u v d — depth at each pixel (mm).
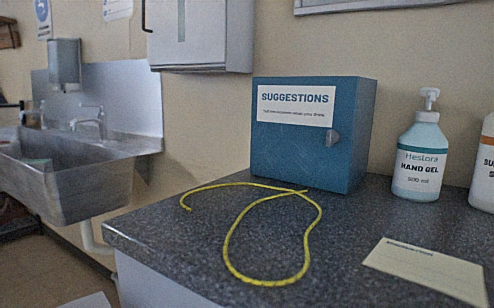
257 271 291
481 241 347
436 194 478
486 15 499
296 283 273
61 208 793
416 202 480
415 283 268
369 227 390
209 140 925
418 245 340
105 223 385
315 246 340
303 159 535
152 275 355
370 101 553
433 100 406
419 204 471
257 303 252
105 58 1168
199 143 952
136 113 1104
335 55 663
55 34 1396
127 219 398
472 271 284
